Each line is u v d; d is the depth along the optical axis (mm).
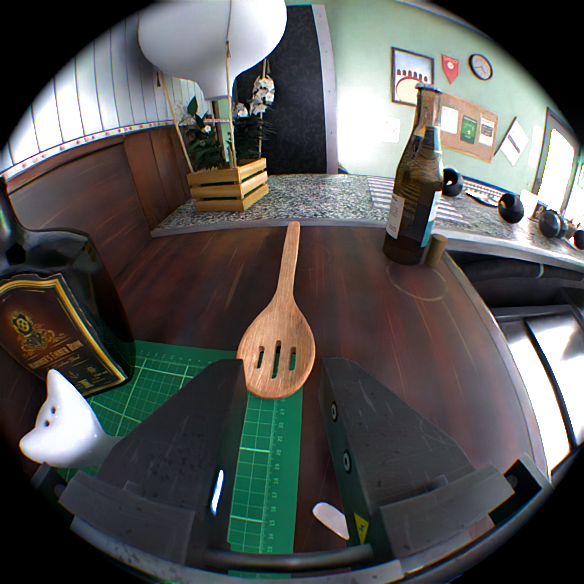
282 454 119
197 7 91
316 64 583
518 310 444
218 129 630
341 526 80
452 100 942
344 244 308
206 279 262
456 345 171
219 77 251
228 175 361
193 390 72
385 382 155
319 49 525
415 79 911
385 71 923
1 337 55
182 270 281
